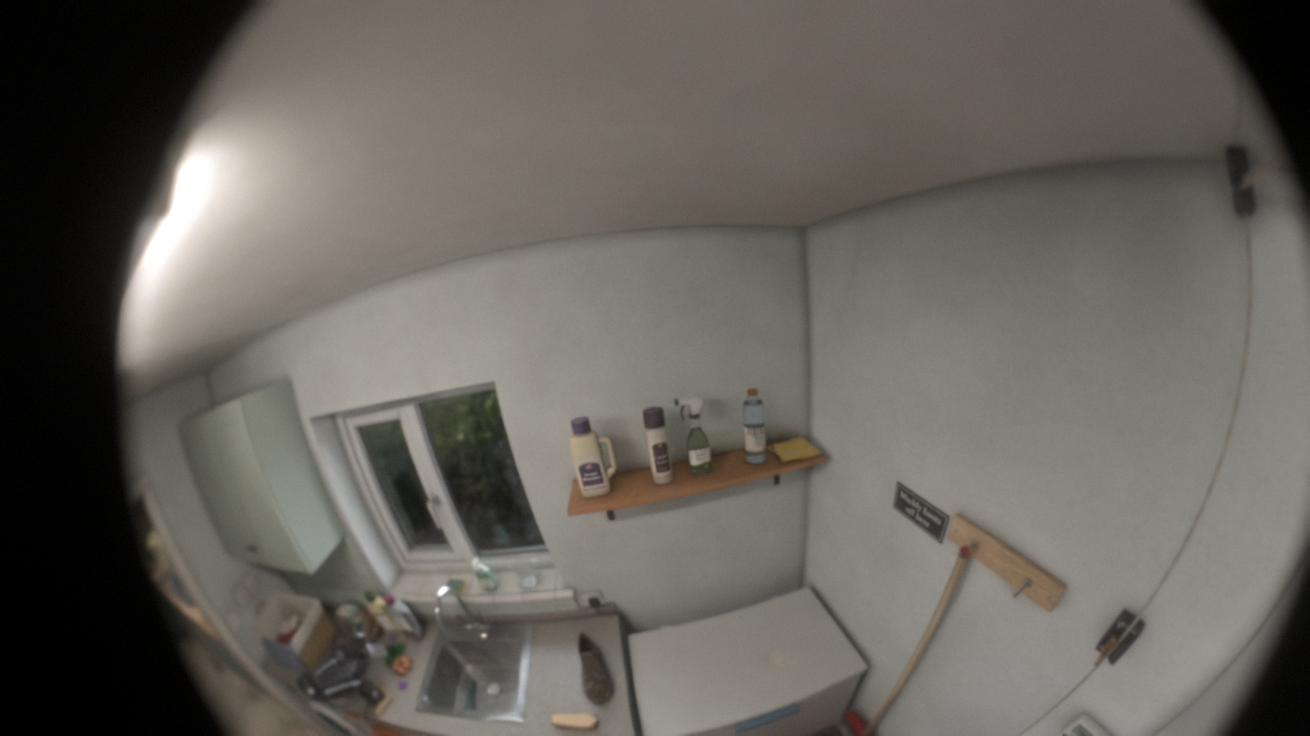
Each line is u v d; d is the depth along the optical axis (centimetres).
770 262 111.2
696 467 106.5
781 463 111.5
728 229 104.3
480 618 106.7
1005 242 45.0
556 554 112.7
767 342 117.9
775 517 138.2
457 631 98.9
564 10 11.7
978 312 54.7
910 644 77.7
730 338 113.5
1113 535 27.6
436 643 88.4
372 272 56.5
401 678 63.5
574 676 91.6
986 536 54.3
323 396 68.7
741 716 82.7
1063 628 32.7
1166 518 18.3
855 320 94.7
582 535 114.2
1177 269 15.7
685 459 119.2
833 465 118.0
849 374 102.0
